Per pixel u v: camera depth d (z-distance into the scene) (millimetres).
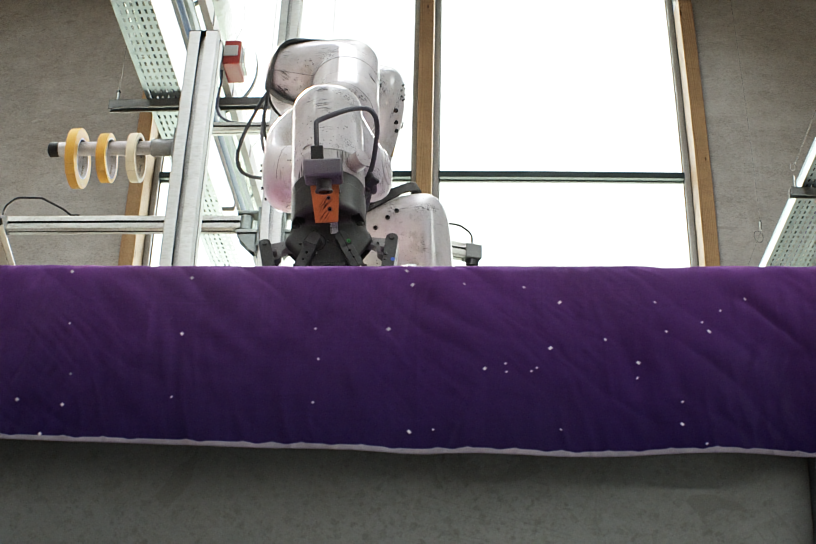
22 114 9673
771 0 9924
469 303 953
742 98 9514
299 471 937
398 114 1754
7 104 9722
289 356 941
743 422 902
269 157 1407
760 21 9832
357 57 1584
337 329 947
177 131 2458
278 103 1625
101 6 10110
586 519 913
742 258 8922
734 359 923
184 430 919
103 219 3536
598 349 938
